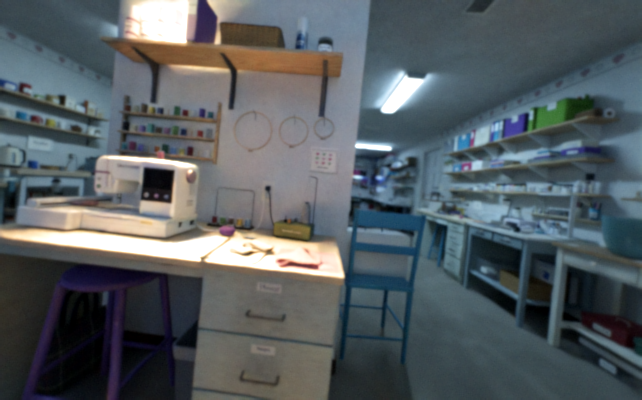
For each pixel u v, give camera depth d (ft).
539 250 6.567
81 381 3.679
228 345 2.474
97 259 2.655
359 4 4.249
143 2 4.475
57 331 3.431
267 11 4.343
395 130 17.233
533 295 6.745
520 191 8.839
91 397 3.443
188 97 4.433
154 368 4.051
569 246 5.607
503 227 8.012
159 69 4.463
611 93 6.600
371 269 5.218
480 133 10.863
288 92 4.327
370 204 29.910
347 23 4.262
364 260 5.205
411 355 5.014
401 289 4.667
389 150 25.734
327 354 2.416
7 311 3.051
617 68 6.517
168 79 4.454
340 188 4.281
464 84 9.331
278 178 4.344
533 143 8.952
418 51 7.481
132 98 4.495
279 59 3.846
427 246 13.033
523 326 6.672
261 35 3.703
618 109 6.402
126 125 4.336
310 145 4.309
